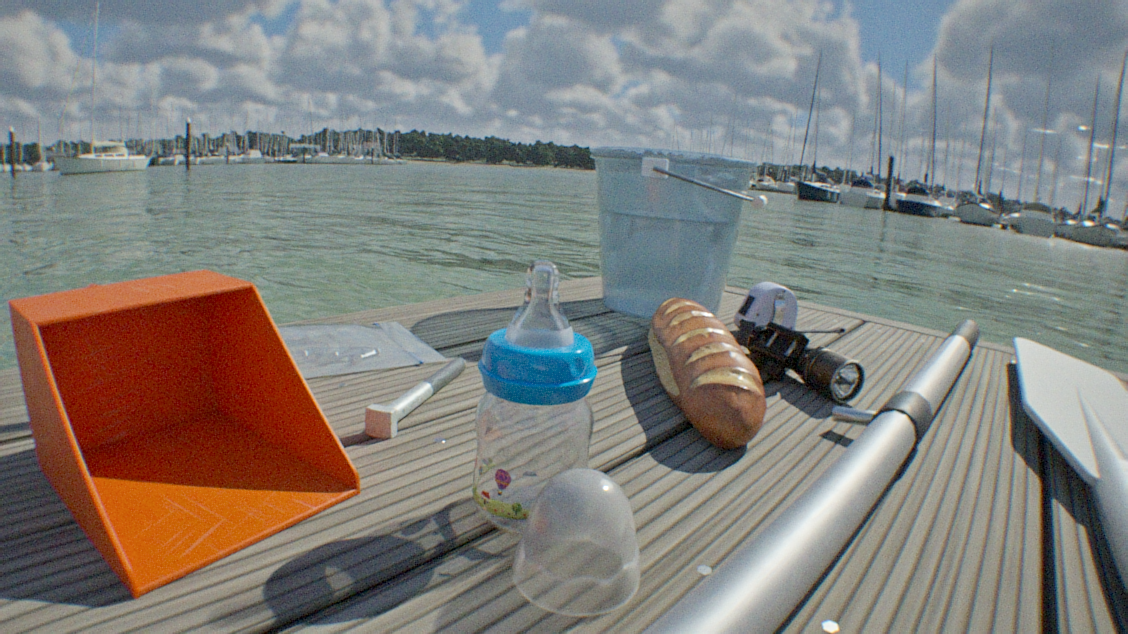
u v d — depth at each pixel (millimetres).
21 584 191
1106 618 206
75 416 292
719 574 210
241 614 206
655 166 654
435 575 247
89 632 176
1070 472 345
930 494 326
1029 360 537
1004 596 225
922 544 274
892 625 216
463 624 219
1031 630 201
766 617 193
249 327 334
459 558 261
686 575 256
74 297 269
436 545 269
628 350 600
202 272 350
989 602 222
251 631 201
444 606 228
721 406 375
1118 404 448
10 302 250
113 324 308
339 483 307
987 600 224
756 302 672
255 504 277
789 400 481
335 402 424
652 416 437
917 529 288
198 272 349
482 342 597
